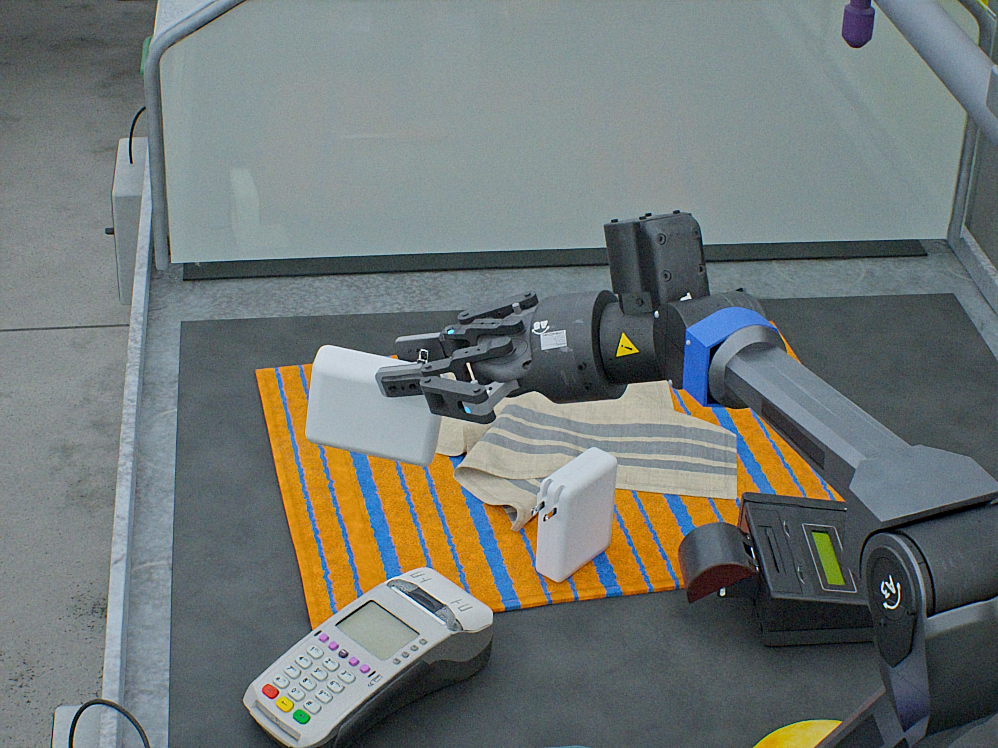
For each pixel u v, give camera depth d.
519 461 1.668
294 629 1.473
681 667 1.447
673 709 1.404
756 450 1.702
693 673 1.441
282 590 1.515
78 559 2.815
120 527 1.538
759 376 1.064
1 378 3.250
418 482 1.645
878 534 0.918
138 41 4.622
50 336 3.378
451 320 1.896
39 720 2.501
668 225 1.169
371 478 1.648
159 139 1.840
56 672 2.589
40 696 2.544
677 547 1.573
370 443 1.331
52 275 3.574
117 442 3.091
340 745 1.330
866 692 1.424
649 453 1.688
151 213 2.028
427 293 1.950
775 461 1.687
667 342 1.143
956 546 0.901
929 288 1.994
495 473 1.647
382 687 1.346
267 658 1.442
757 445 1.709
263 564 1.544
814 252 2.047
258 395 1.765
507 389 1.231
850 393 1.798
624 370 1.210
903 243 2.074
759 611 1.476
